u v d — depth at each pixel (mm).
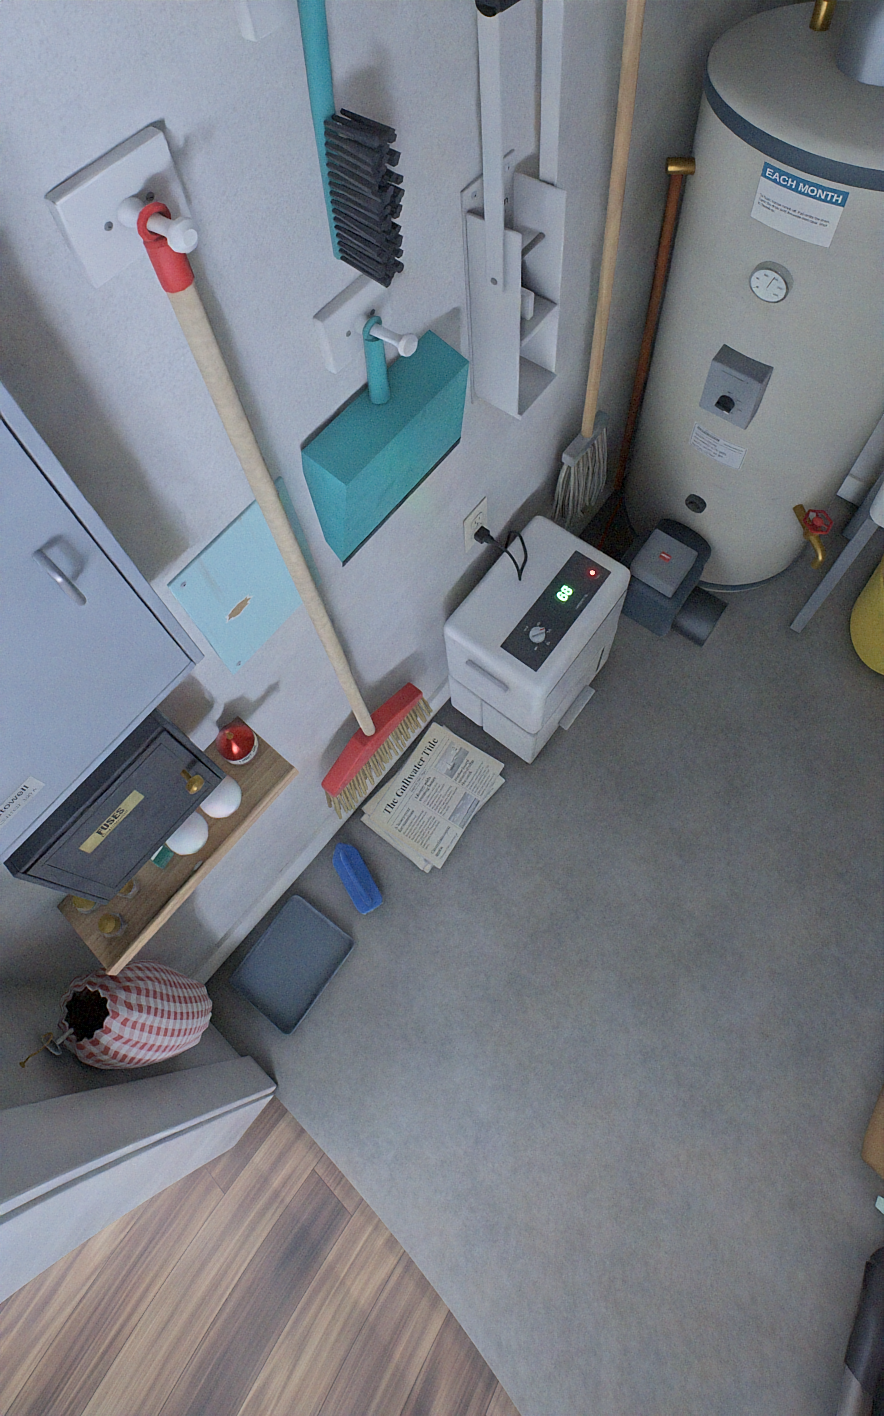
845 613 1939
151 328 667
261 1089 1391
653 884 1635
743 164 1137
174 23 538
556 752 1837
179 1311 1306
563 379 1517
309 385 886
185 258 580
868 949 1499
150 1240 1362
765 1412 1181
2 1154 682
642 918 1597
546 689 1443
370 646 1411
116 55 517
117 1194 909
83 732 669
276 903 1704
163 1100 1032
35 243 541
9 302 548
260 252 724
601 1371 1214
